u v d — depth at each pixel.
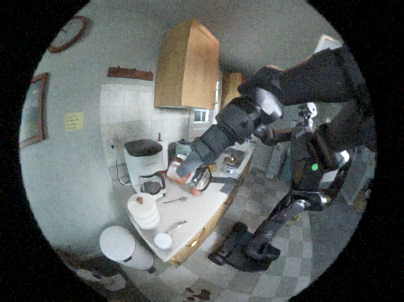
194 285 0.305
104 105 0.409
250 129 0.184
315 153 0.186
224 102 1.514
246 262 0.455
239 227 0.868
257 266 0.371
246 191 1.791
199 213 0.430
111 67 0.344
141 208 0.288
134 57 0.439
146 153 0.385
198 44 0.468
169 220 0.371
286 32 0.249
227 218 1.212
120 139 0.553
